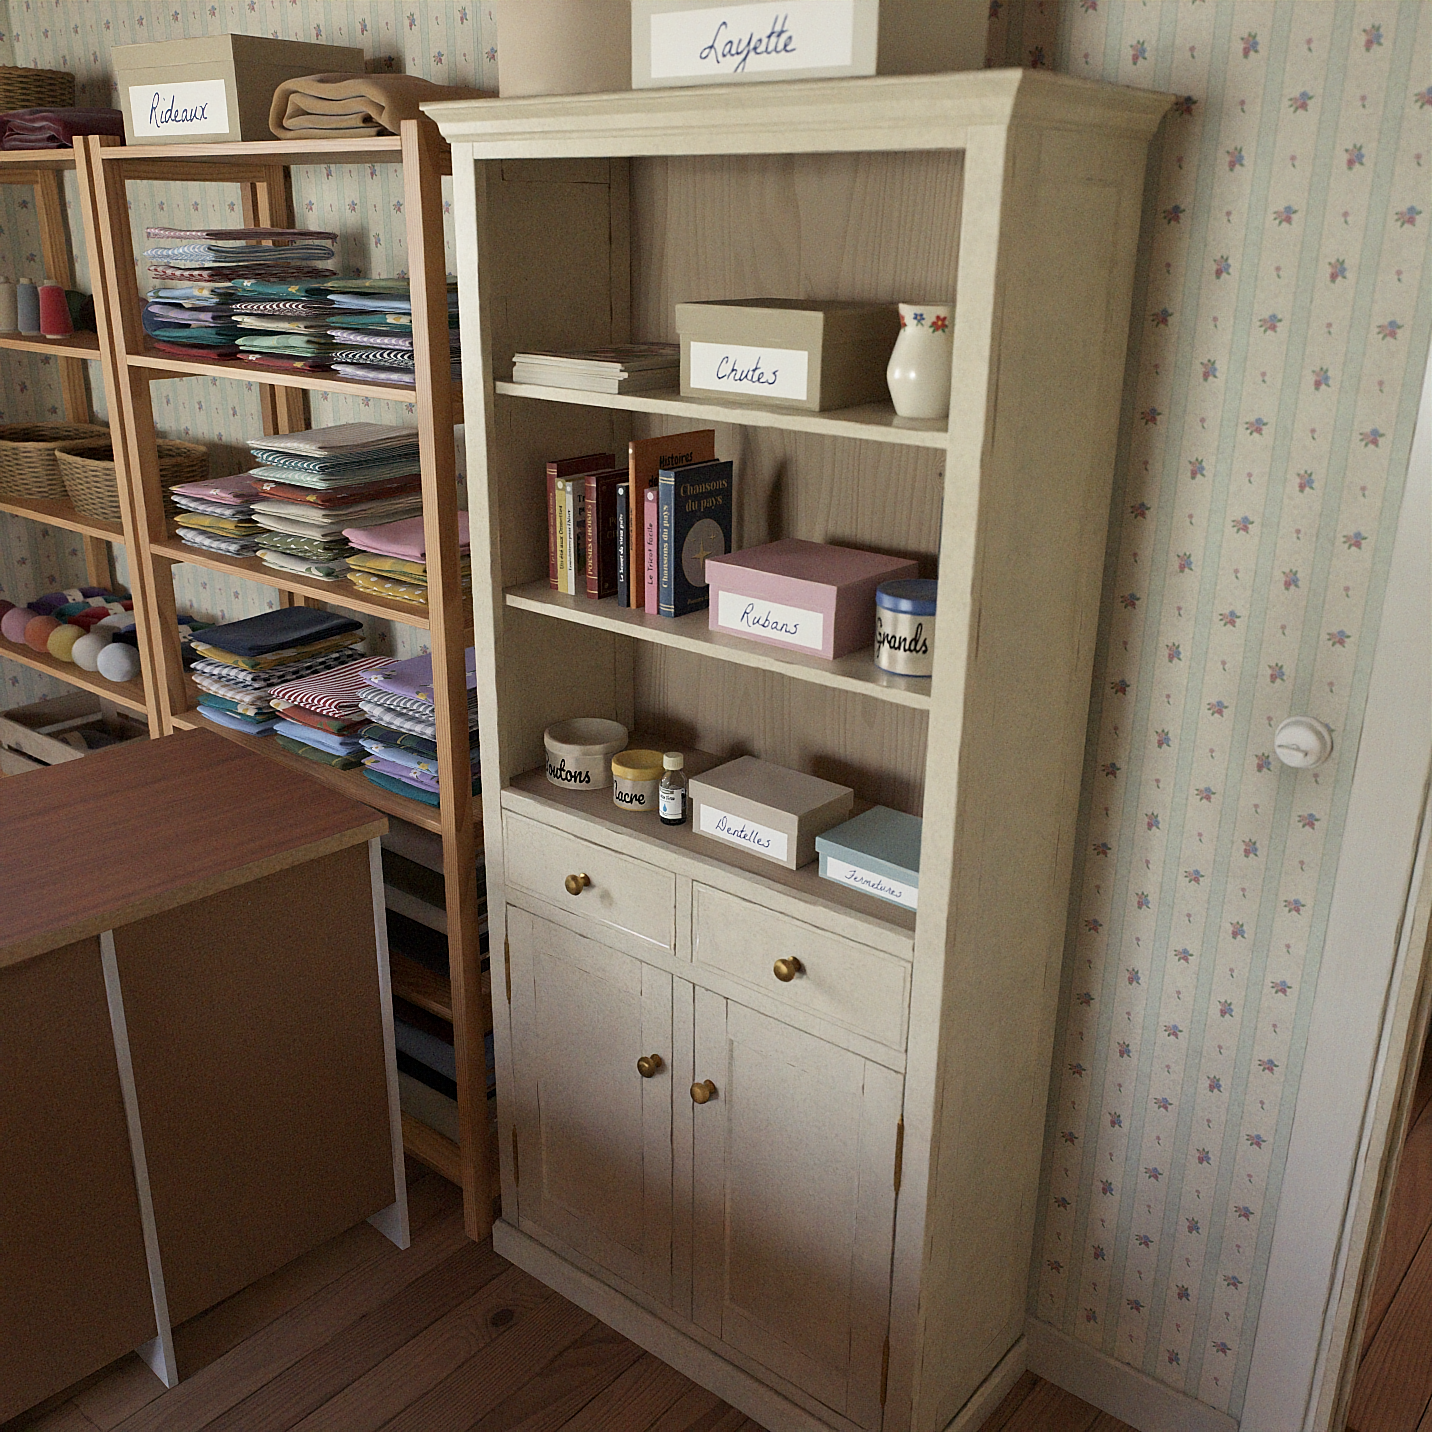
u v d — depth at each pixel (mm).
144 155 2360
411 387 2118
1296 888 1815
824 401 1745
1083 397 1708
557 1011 2271
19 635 3211
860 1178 1925
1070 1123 2133
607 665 2391
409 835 2516
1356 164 1562
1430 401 1562
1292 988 1853
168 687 2769
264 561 2541
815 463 2088
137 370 2579
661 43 1666
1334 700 1724
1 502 3024
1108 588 1875
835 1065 1902
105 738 3502
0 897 1979
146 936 2027
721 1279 2169
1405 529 1611
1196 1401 2104
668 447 2028
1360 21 1525
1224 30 1613
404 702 2352
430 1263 2506
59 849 2129
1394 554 1626
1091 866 1998
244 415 3041
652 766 2129
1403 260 1556
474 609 2140
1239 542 1749
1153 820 1919
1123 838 1955
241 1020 2180
